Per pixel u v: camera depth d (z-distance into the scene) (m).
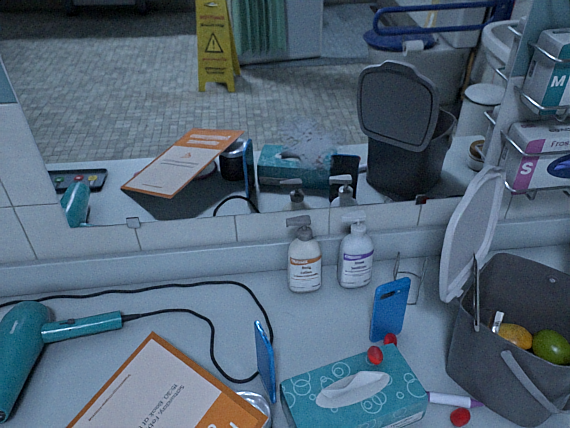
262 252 1.059
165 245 1.032
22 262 1.007
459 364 0.845
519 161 0.926
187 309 1.003
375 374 0.804
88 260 1.011
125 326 0.978
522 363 0.735
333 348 0.935
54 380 0.887
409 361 0.913
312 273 1.004
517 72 0.891
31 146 0.859
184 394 0.771
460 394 0.863
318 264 0.996
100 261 1.015
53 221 0.960
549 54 0.803
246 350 0.932
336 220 1.051
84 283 1.047
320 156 0.937
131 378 0.827
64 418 0.832
